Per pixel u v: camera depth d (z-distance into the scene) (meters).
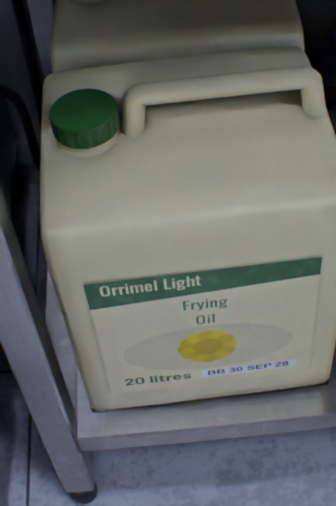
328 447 1.120
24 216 1.453
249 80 0.741
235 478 1.101
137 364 0.871
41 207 0.735
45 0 1.120
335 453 1.113
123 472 1.119
